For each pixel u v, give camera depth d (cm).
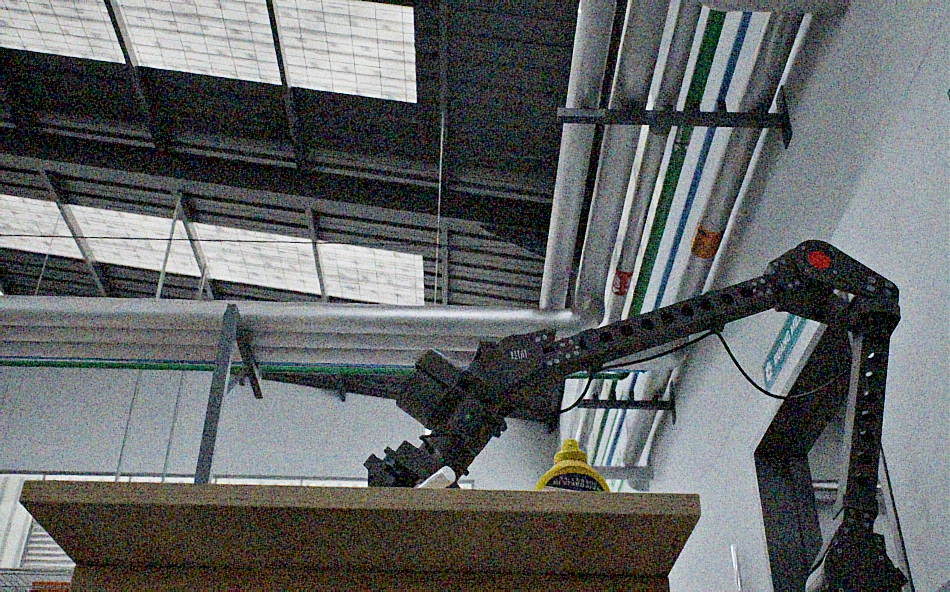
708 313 124.2
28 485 91.8
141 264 1130.2
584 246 464.1
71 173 933.8
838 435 610.2
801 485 404.4
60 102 923.8
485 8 756.0
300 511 92.0
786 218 378.9
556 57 784.1
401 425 1281.2
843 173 322.4
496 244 993.9
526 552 100.1
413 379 116.2
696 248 459.6
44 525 95.7
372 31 792.6
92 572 104.2
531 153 882.3
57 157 934.2
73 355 507.1
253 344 495.7
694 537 514.6
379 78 833.4
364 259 1051.7
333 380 1284.7
